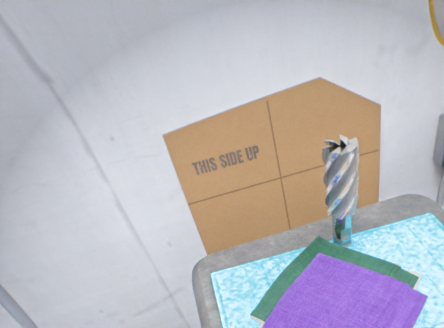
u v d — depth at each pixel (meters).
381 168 0.923
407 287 0.500
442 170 0.966
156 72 0.625
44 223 0.746
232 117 0.709
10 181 0.675
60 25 0.567
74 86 0.607
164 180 0.767
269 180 0.822
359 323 0.467
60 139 0.651
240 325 0.510
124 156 0.706
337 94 0.741
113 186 0.740
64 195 0.720
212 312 0.538
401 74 0.764
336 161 0.473
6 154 0.647
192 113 0.691
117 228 0.809
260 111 0.718
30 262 0.796
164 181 0.769
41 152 0.656
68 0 0.556
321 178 0.860
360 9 0.659
